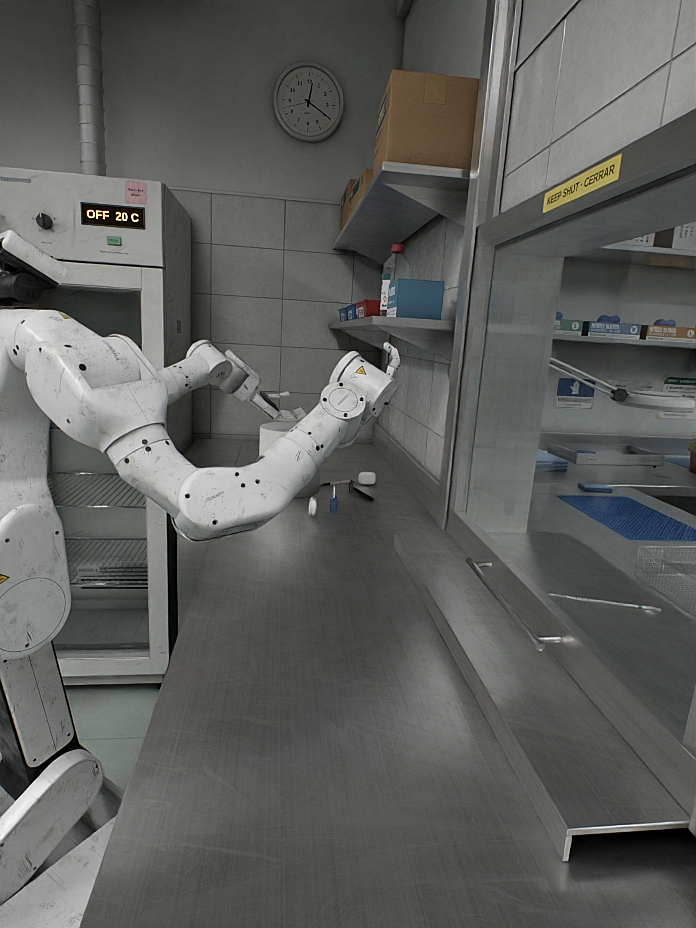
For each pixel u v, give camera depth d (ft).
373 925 1.481
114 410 2.403
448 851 1.710
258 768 1.991
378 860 1.667
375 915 1.507
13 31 6.558
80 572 6.603
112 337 2.708
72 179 5.394
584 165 2.720
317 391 7.981
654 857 1.731
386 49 7.087
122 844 1.669
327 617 3.089
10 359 2.725
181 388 4.341
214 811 1.803
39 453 3.050
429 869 1.648
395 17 7.017
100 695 6.826
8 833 3.135
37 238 5.474
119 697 6.810
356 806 1.854
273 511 2.544
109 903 1.497
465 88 3.980
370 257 7.161
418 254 5.991
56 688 3.386
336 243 7.104
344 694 2.432
